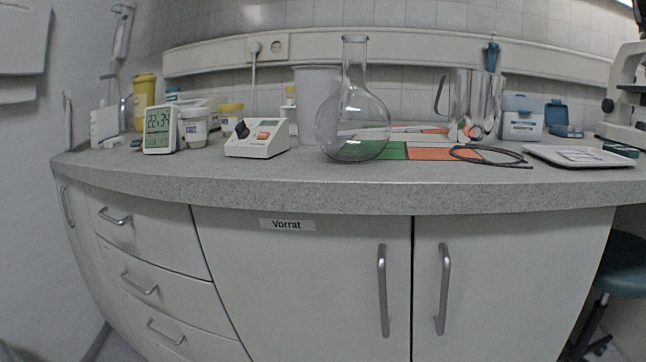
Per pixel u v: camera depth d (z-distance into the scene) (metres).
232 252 0.290
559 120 0.782
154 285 0.276
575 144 0.592
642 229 0.862
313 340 0.342
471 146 0.460
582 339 0.722
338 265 0.313
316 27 0.751
